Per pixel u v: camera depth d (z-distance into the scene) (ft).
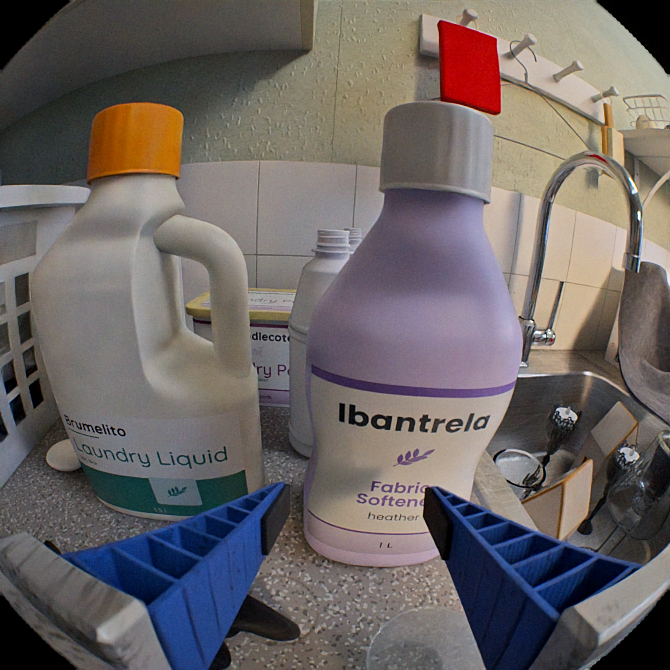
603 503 0.992
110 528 0.552
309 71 1.278
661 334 1.307
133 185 0.426
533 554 0.166
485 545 0.170
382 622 0.439
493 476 0.824
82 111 1.186
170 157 0.461
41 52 0.479
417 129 0.328
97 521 0.557
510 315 0.402
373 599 0.491
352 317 0.403
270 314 1.021
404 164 0.353
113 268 0.422
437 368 0.391
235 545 0.190
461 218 0.357
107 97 1.187
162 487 0.570
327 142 1.425
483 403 0.411
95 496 0.628
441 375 0.394
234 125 1.357
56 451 0.692
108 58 0.914
